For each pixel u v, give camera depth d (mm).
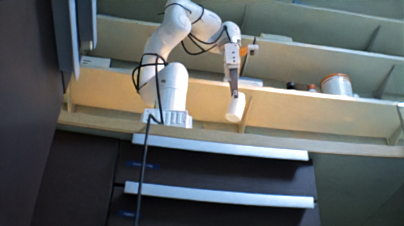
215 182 878
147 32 1727
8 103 467
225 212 833
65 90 762
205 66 1863
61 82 724
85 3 773
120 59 1834
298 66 1865
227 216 828
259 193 877
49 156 841
